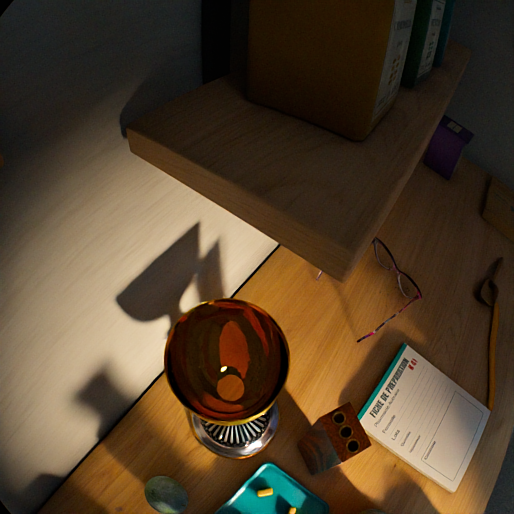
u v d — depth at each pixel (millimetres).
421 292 548
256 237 503
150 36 181
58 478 295
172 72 219
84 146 187
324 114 188
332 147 184
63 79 144
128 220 261
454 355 471
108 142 204
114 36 157
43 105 141
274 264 566
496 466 339
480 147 849
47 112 147
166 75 216
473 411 397
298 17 152
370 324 505
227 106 210
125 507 304
